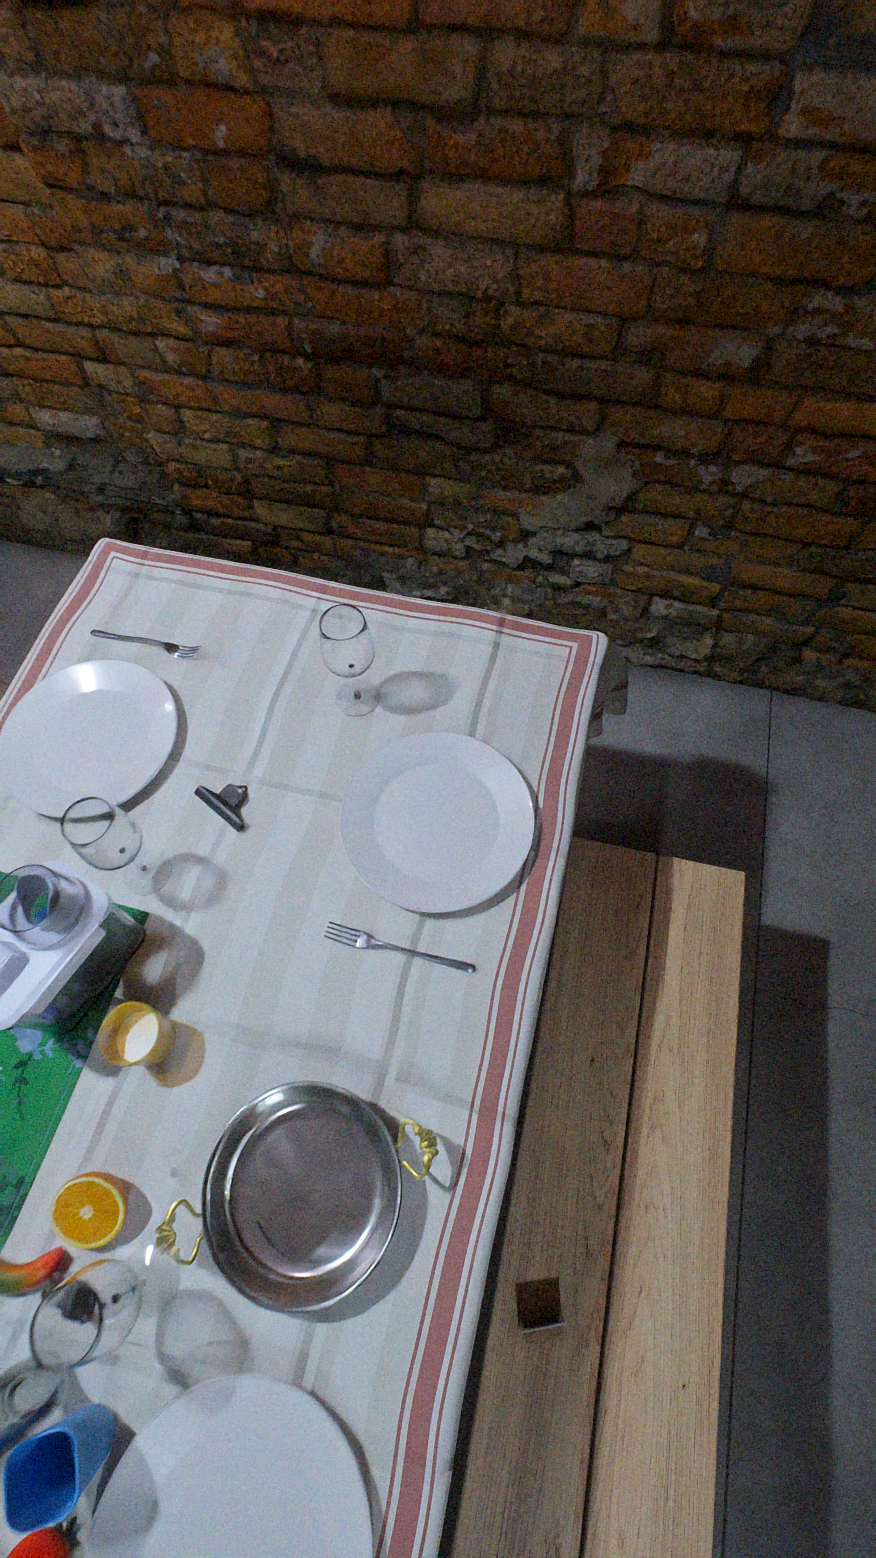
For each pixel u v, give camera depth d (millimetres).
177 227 1273
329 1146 808
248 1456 682
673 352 1243
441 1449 684
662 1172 1049
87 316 1624
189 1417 690
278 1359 722
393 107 1049
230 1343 728
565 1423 922
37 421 1945
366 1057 852
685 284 1144
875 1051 1530
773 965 1619
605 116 997
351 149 1099
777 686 1918
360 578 1982
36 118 1178
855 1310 1327
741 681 1952
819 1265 1359
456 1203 779
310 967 902
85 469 2013
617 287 1176
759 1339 1310
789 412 1289
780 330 1174
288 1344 727
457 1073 841
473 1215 772
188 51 1044
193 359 1514
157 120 1141
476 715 1066
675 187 1035
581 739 1041
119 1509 661
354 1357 721
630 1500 887
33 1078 848
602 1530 875
